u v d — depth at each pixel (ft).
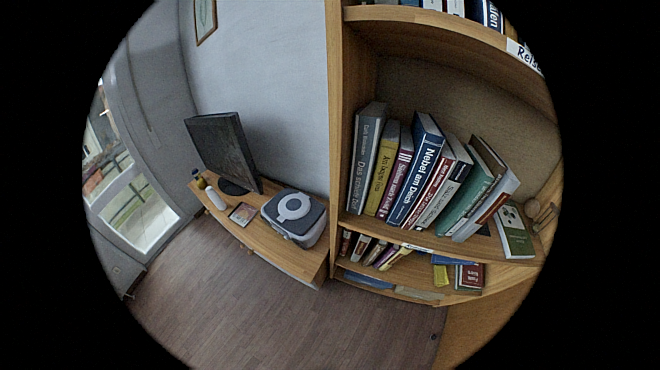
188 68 2.184
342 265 1.683
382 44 0.555
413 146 0.623
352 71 0.485
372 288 2.208
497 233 0.626
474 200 0.509
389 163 0.692
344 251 1.655
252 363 0.950
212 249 3.047
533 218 0.499
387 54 0.840
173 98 2.334
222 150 2.022
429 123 0.613
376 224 0.936
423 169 0.577
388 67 0.955
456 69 0.666
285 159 2.418
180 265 2.417
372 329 1.656
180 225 3.403
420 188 0.646
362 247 1.322
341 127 0.542
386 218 0.934
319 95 1.473
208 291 2.096
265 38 1.229
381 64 0.965
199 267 2.541
